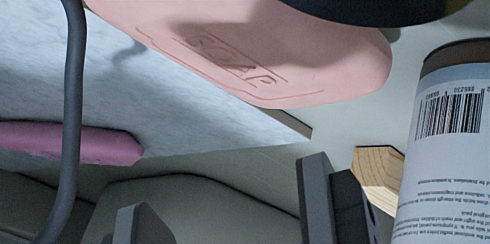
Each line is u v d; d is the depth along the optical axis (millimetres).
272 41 220
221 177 470
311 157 177
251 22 211
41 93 375
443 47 254
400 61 270
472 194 220
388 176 346
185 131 379
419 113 249
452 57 244
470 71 237
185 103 341
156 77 320
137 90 340
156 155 432
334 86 238
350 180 172
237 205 481
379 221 481
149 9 214
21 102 397
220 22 213
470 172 223
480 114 229
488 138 225
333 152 378
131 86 337
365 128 338
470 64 238
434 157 233
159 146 414
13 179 587
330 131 352
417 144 243
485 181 220
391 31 252
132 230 183
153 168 488
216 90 318
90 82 344
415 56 264
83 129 401
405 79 283
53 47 315
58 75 345
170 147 411
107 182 556
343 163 391
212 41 224
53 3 275
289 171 425
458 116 233
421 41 253
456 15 233
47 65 336
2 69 355
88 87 351
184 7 208
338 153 378
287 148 389
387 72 241
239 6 205
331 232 160
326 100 251
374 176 348
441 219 222
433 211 225
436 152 233
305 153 390
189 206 462
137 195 501
